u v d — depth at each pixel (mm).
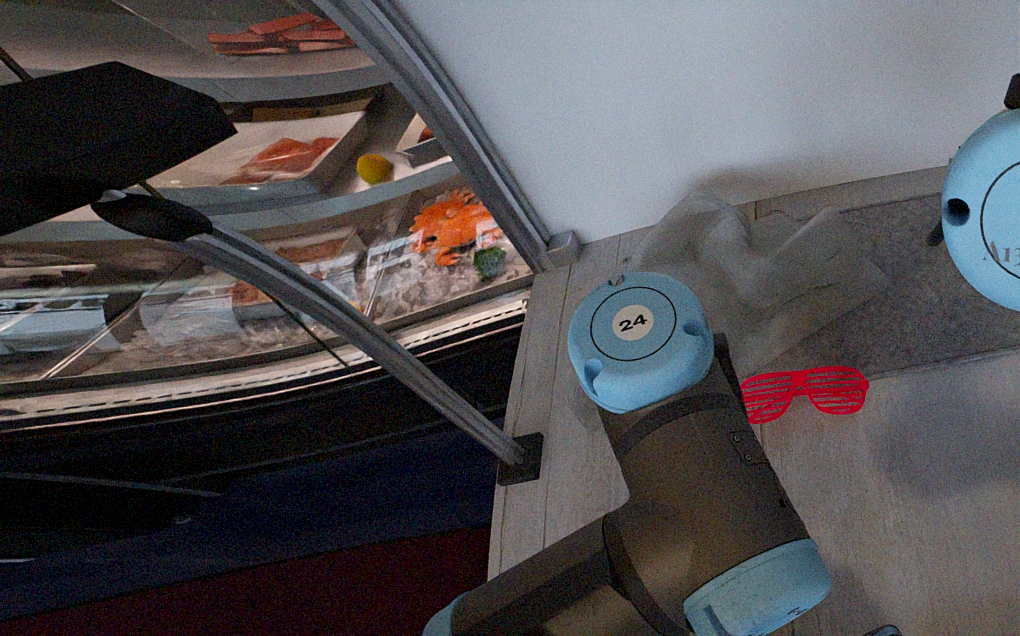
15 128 249
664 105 659
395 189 932
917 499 591
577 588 194
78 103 264
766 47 634
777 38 628
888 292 726
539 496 591
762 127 728
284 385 966
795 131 747
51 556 1395
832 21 628
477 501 1483
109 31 925
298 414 1013
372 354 396
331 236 1149
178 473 1360
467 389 1403
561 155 667
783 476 605
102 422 946
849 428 634
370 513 1448
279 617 1271
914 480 602
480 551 1396
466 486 1508
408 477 1518
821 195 830
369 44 446
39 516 1267
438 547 1394
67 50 869
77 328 1036
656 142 700
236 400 972
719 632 208
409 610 1290
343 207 922
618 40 568
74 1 1799
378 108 1097
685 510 216
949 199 183
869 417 640
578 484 600
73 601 1324
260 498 1473
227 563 1361
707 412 238
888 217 796
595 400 229
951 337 688
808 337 692
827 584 233
